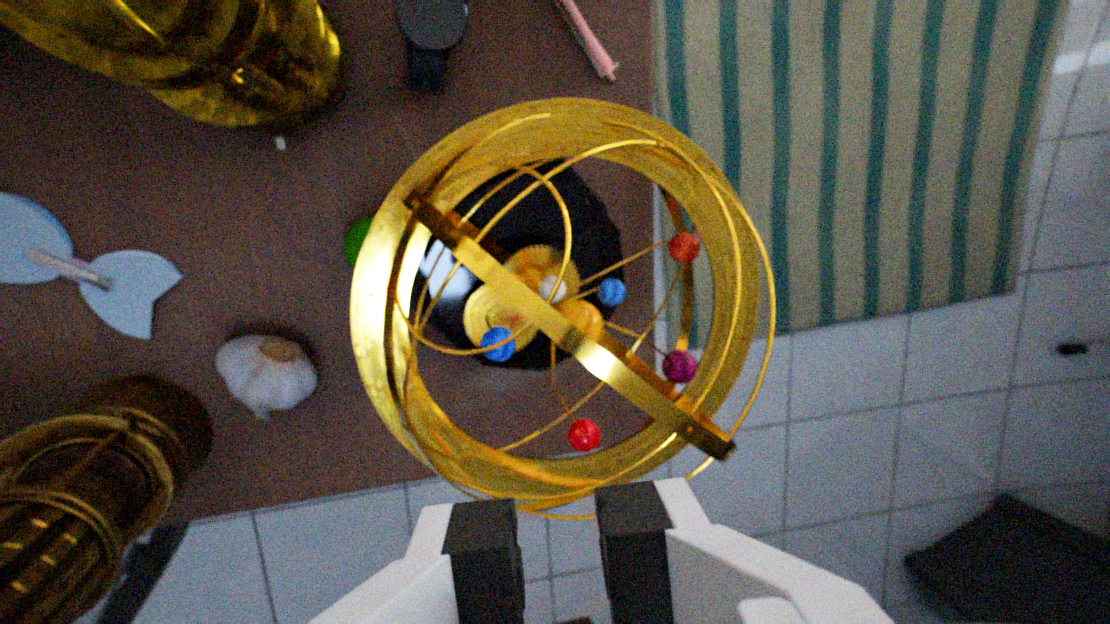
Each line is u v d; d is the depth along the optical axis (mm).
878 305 1416
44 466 352
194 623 1269
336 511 1271
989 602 1481
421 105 417
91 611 656
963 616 1475
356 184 421
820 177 1304
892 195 1352
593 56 426
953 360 1512
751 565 71
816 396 1455
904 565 1656
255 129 360
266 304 429
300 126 366
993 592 1494
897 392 1502
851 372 1458
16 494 297
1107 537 1754
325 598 1318
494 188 333
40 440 355
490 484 304
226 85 282
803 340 1407
